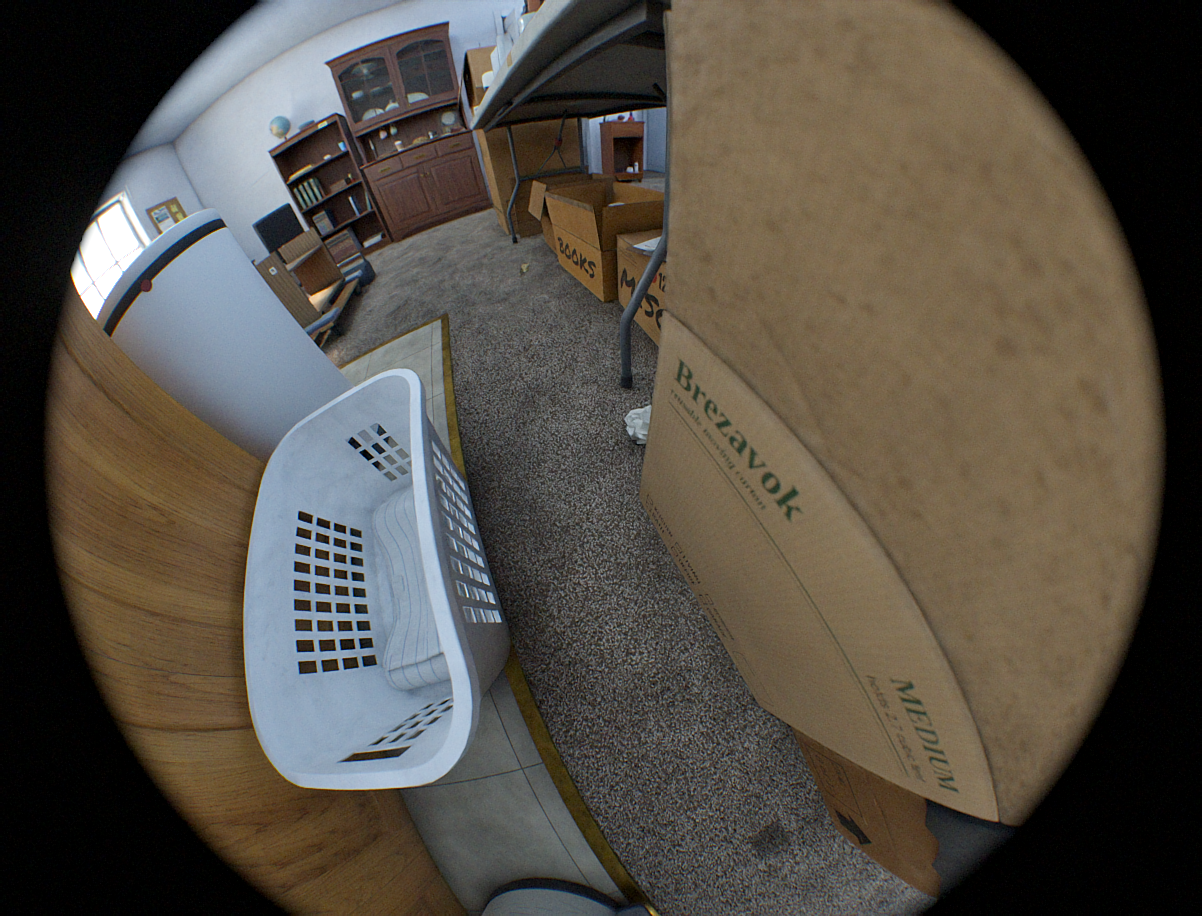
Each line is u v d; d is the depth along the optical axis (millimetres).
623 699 358
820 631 153
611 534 516
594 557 497
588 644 415
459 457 618
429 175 1741
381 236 2035
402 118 1257
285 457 344
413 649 340
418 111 1270
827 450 114
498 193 1306
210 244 150
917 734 67
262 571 233
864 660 114
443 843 184
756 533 201
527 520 535
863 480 98
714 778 269
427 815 215
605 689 368
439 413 701
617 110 822
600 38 153
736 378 160
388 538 476
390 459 628
